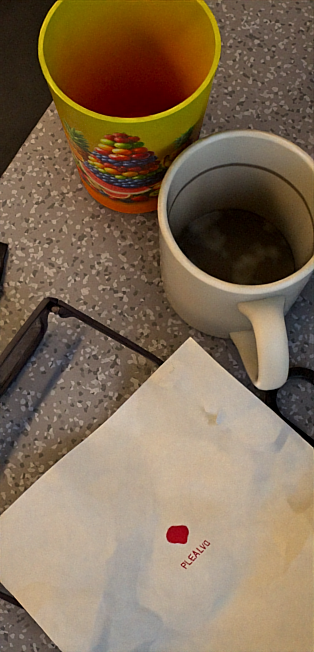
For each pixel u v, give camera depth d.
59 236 0.500
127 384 0.478
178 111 0.383
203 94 0.391
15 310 0.489
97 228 0.501
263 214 0.488
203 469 0.461
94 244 0.498
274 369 0.403
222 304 0.415
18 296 0.491
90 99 0.485
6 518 0.441
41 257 0.497
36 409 0.475
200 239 0.491
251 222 0.494
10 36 1.566
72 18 0.413
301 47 0.530
